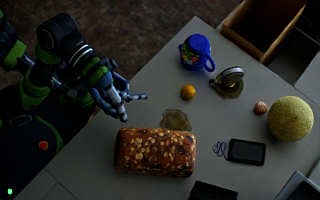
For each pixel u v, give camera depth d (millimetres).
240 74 1383
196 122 1414
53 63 1013
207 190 1149
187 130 1402
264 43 1926
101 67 948
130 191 1312
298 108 1294
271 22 1837
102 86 954
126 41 2524
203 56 1408
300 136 1305
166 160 1237
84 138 1376
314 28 1801
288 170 1358
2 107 1166
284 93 1471
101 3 2630
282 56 1902
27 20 2561
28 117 1185
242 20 1782
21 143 1970
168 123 1409
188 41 1401
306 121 1291
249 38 1933
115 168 1265
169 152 1245
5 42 1290
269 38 1933
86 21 2571
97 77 942
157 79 1473
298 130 1289
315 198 1159
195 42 1397
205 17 2617
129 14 2603
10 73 2409
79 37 953
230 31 1535
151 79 1472
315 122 1431
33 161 1939
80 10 2603
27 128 2003
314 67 1520
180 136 1273
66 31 949
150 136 1259
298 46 1853
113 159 1352
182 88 1425
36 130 2001
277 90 1475
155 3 2645
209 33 1558
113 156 1356
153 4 2641
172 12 2622
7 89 1173
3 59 1316
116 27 2561
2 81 2386
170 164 1237
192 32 1556
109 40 2522
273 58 1872
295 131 1289
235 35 1531
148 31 2558
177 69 1492
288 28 1626
